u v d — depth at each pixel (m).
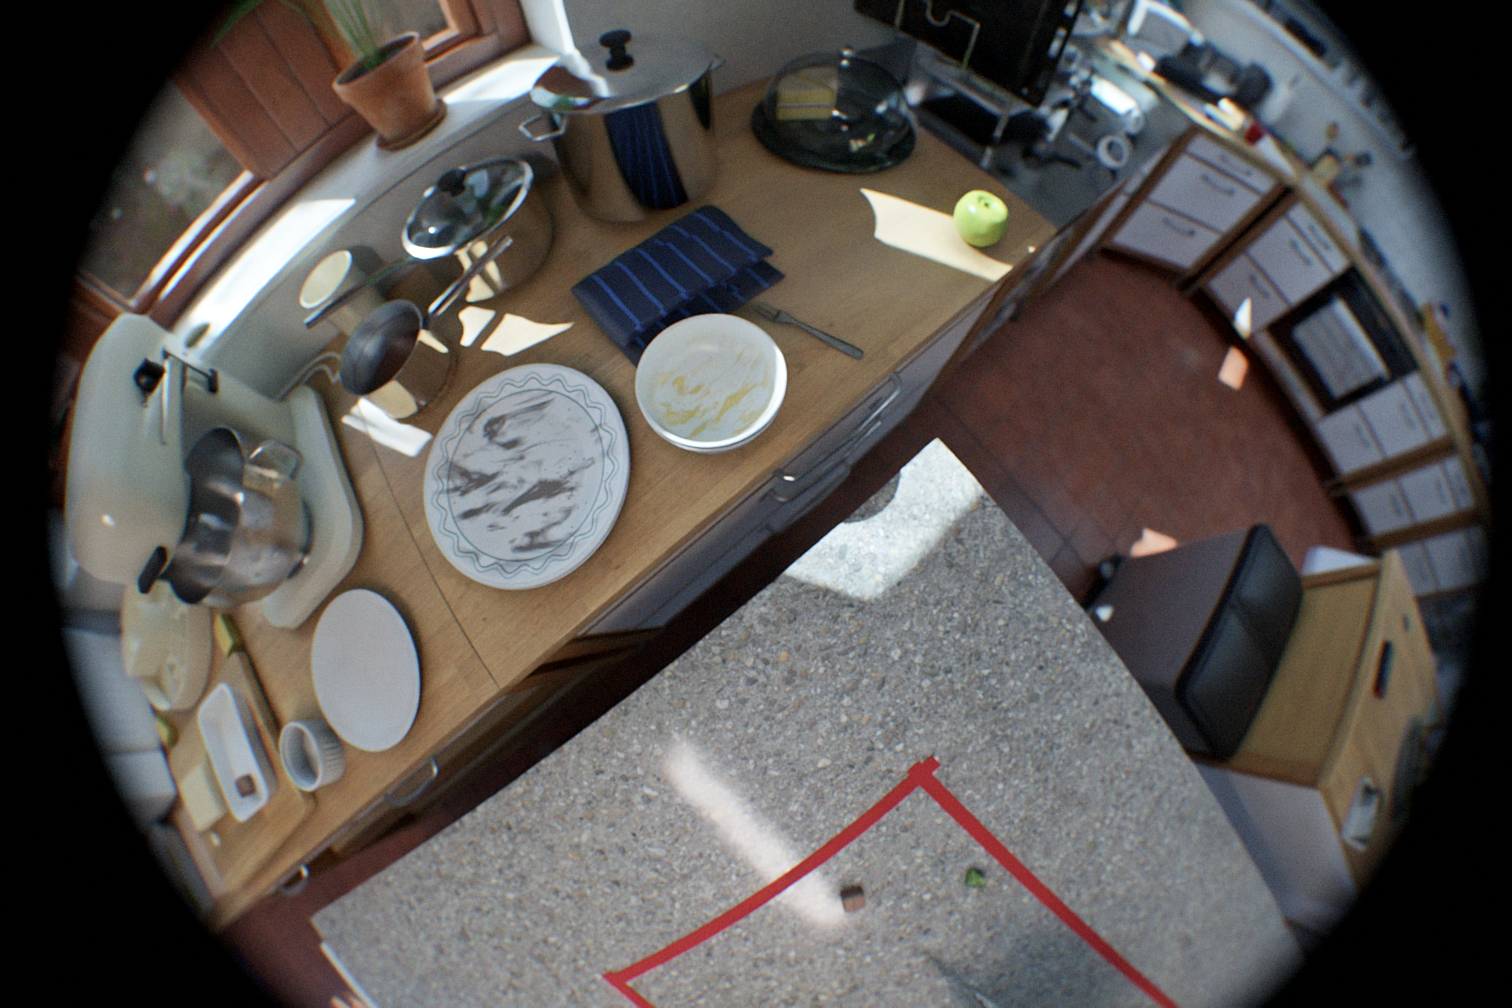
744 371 0.513
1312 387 1.368
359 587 0.450
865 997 0.373
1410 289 0.875
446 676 0.429
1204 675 0.697
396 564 0.462
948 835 0.449
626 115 0.425
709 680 0.502
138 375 0.197
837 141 0.655
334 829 0.350
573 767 0.462
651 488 0.501
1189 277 1.866
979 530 0.561
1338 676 0.519
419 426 0.514
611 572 0.474
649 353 0.469
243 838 0.291
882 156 0.651
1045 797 0.460
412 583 0.457
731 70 0.700
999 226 0.567
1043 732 0.487
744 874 0.432
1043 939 0.392
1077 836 0.441
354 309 0.476
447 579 0.461
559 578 0.447
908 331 0.571
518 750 1.171
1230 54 0.973
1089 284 1.765
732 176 0.649
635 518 0.491
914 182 0.662
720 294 0.570
